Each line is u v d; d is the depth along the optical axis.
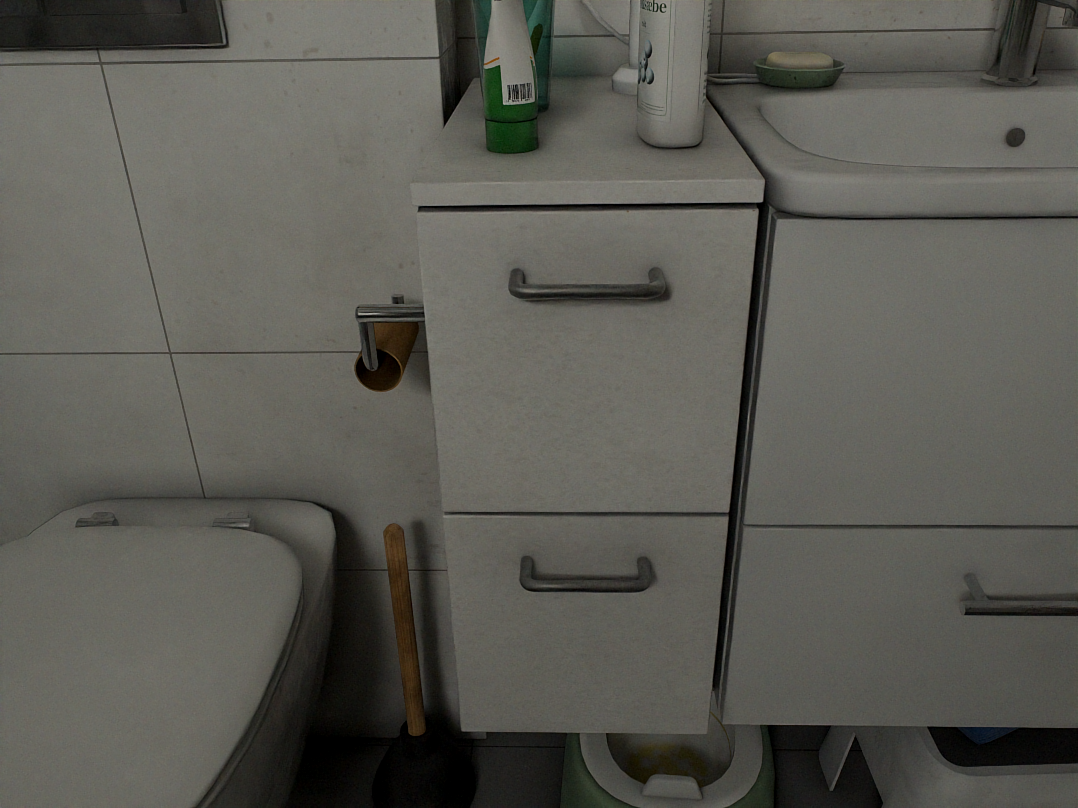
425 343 0.976
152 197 0.908
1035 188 0.589
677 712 0.828
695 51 0.637
